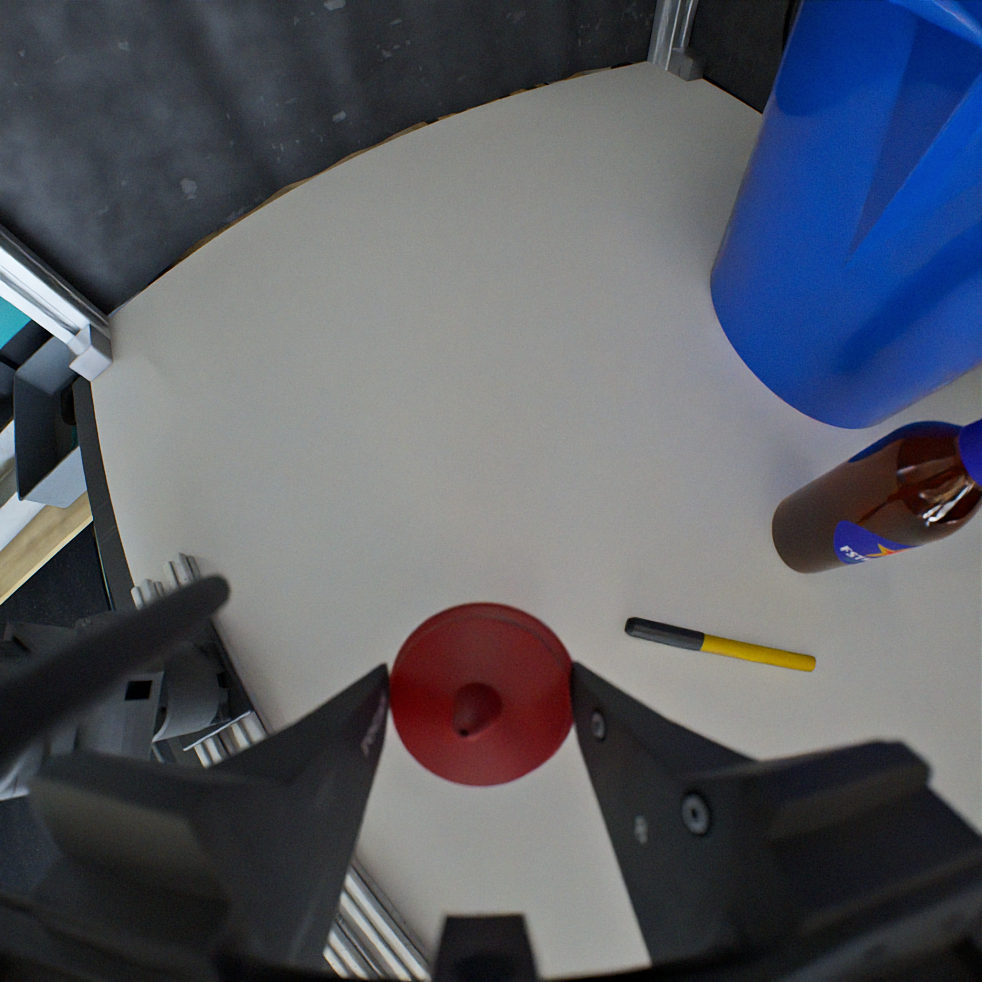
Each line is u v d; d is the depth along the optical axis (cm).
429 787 25.7
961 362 18.6
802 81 15.0
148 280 41.0
